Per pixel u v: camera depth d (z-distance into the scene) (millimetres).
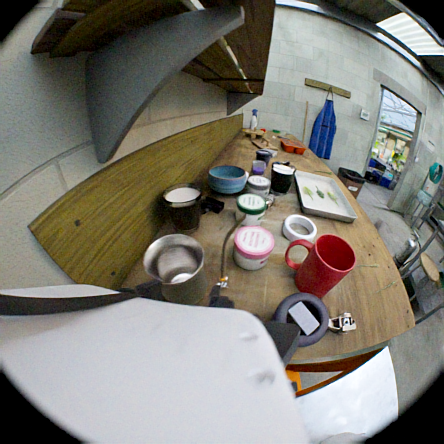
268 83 1580
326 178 615
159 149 317
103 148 170
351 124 1548
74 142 138
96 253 183
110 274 211
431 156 1033
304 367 373
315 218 421
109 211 207
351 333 153
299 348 157
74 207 142
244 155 872
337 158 1903
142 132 278
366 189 2635
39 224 91
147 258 186
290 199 502
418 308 483
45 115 80
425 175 1290
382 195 2475
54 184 121
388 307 163
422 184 1411
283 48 1215
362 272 255
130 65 102
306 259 235
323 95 1462
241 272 285
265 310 221
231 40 148
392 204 1934
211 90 610
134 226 275
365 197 2323
